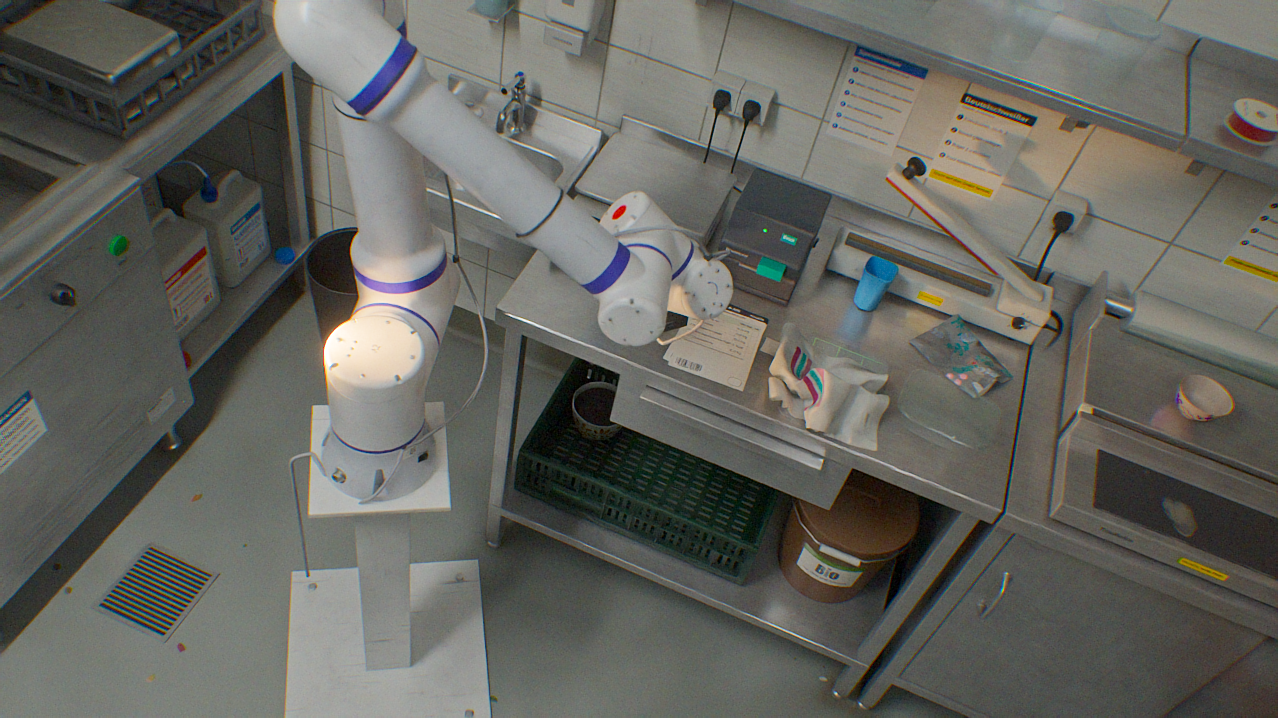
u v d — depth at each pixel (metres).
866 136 2.172
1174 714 2.110
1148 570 1.783
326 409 1.885
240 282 2.863
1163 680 2.018
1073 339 2.105
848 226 2.286
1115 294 2.174
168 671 2.309
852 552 2.232
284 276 2.932
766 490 2.632
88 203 2.014
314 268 2.877
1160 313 2.009
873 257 2.073
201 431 2.742
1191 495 1.826
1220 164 1.640
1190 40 1.791
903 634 2.302
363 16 1.245
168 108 2.245
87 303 2.083
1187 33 1.786
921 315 2.127
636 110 2.347
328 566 2.539
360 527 1.914
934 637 2.201
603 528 2.496
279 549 2.549
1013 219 2.179
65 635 2.327
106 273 2.094
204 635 2.376
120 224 2.077
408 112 1.301
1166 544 1.749
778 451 1.894
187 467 2.663
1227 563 1.742
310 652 2.375
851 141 2.193
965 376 2.006
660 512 2.359
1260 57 1.768
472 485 2.760
